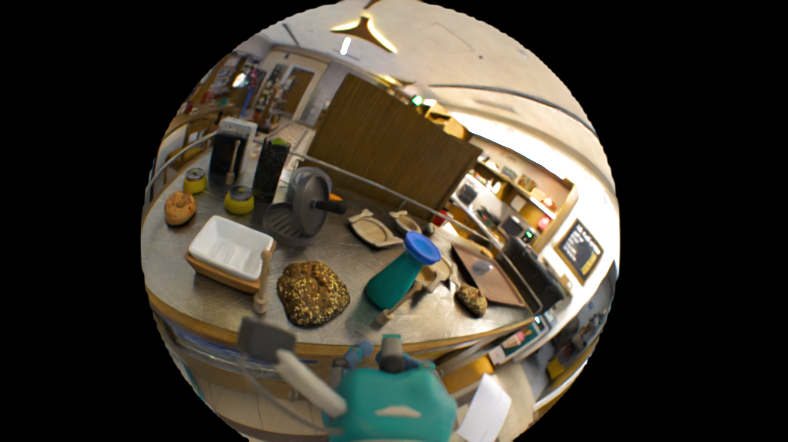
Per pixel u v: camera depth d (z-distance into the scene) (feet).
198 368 0.974
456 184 2.624
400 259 1.052
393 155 2.157
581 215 5.203
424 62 8.670
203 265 0.582
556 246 6.206
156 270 0.424
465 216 9.004
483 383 4.737
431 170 2.395
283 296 0.826
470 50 4.685
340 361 0.473
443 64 7.657
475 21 2.006
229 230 0.789
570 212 5.747
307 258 1.135
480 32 2.795
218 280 0.671
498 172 8.911
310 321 0.786
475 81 7.510
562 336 10.233
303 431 2.020
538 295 3.130
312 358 0.755
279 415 2.073
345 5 3.056
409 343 1.031
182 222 0.694
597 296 7.881
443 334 1.214
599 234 4.152
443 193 2.678
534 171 7.699
